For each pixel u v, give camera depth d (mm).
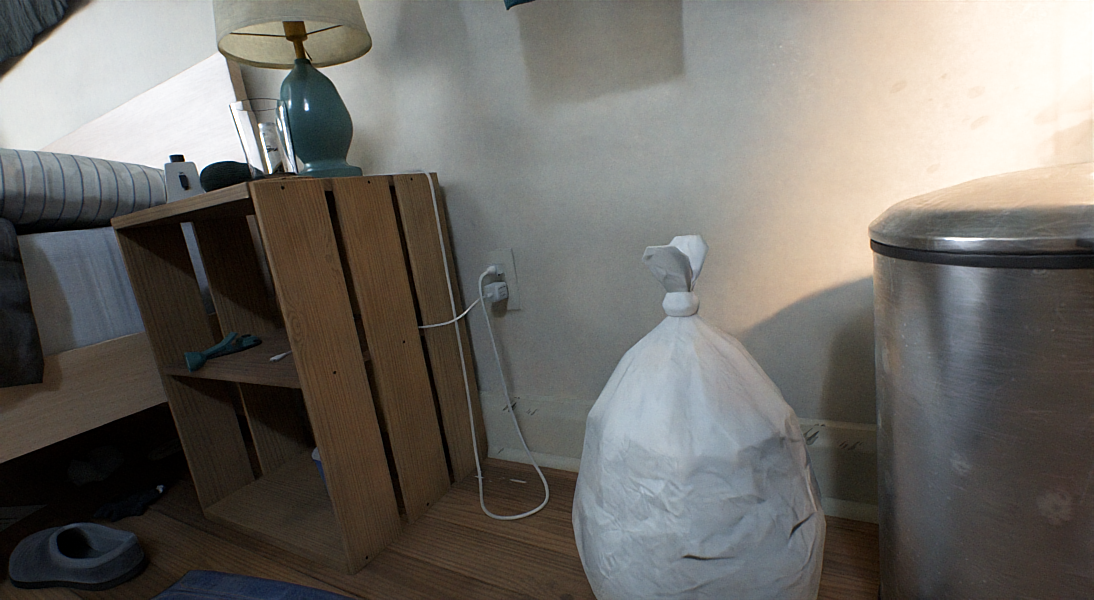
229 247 971
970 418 354
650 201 735
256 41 861
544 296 869
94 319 885
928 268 361
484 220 893
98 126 1418
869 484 660
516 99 803
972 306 338
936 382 371
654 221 740
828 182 619
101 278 895
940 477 383
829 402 680
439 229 866
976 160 545
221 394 950
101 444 1386
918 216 374
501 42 792
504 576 663
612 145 743
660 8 665
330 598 663
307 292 660
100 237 902
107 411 873
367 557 728
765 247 673
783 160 637
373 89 947
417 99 902
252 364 778
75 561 755
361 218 740
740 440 467
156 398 936
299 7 707
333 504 689
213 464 934
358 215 735
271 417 1032
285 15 700
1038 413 322
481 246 911
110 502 1041
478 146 861
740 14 622
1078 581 328
